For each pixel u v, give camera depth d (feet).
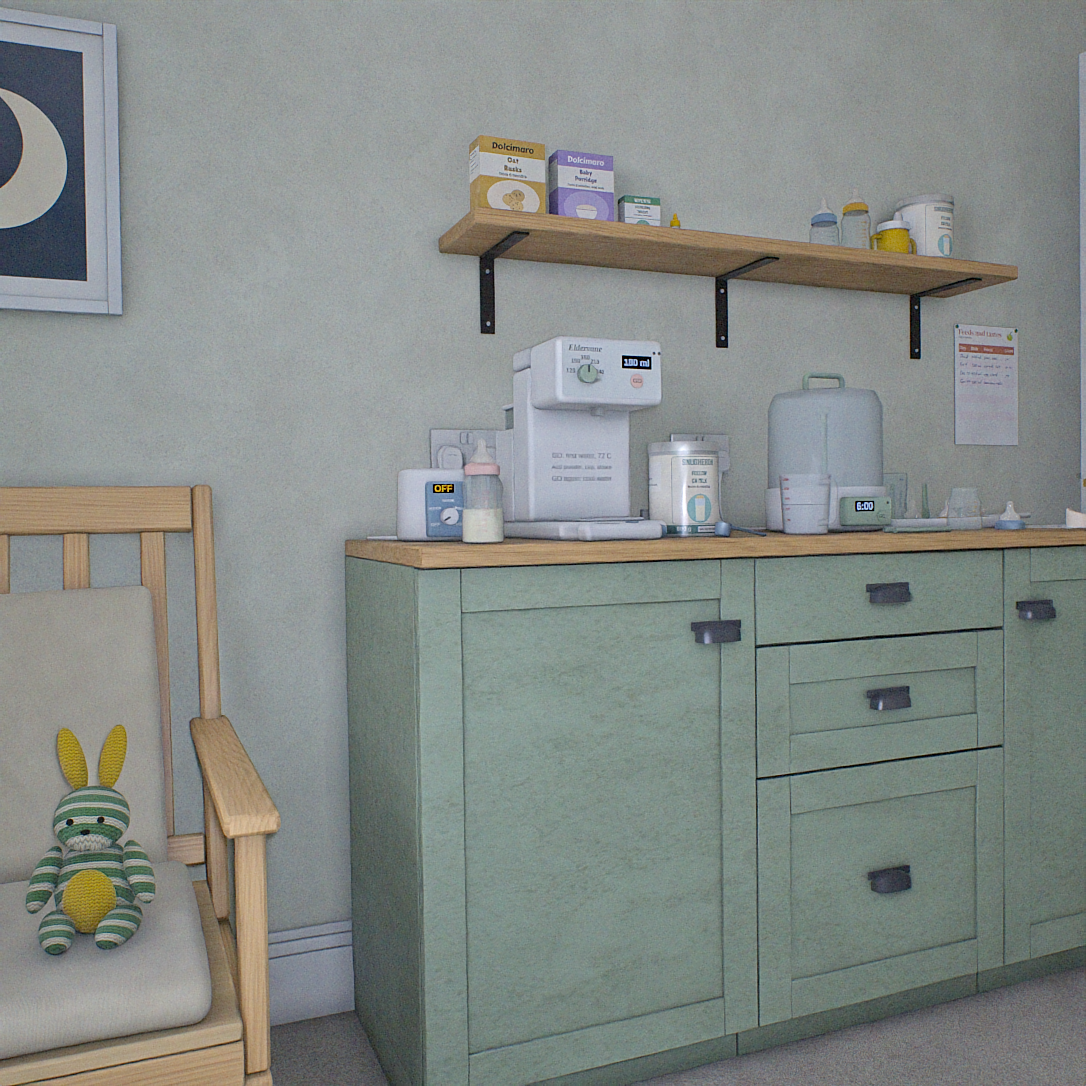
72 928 4.015
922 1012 6.179
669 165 7.148
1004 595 6.150
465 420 6.599
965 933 6.097
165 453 5.898
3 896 4.607
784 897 5.559
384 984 5.518
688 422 7.240
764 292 7.471
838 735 5.682
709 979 5.405
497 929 4.935
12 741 5.037
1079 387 8.729
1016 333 8.424
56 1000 3.631
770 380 7.503
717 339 7.303
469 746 4.864
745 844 5.455
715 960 5.418
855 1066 5.591
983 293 8.291
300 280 6.179
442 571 4.778
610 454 5.945
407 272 6.435
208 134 5.960
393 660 5.169
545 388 5.515
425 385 6.492
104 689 5.247
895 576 5.819
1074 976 6.614
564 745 5.056
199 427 5.968
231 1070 3.807
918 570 5.884
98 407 5.757
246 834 3.727
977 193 8.249
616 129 6.984
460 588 4.816
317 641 6.254
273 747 6.162
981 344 8.278
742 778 5.441
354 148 6.292
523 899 4.985
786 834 5.557
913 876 5.933
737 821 5.433
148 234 5.843
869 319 7.846
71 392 5.702
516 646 4.949
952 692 6.024
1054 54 8.557
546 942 5.036
